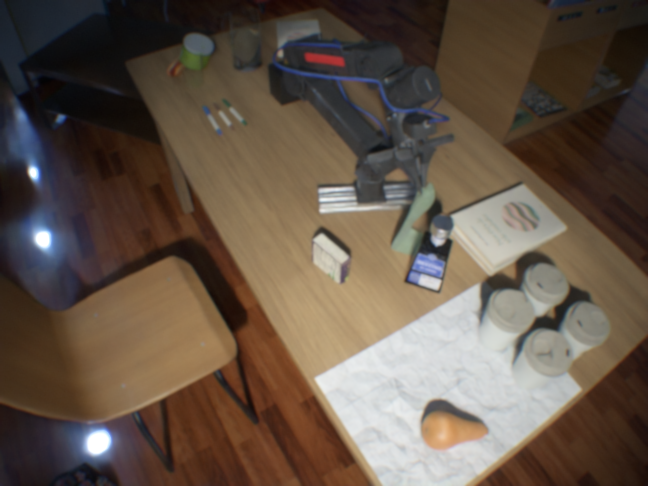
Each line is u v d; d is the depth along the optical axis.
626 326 0.895
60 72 1.998
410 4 3.479
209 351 1.164
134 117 2.218
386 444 0.750
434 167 1.171
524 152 2.380
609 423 1.491
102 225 1.989
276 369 1.609
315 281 0.948
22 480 1.307
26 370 0.886
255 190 1.103
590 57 2.321
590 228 1.062
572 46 2.391
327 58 0.877
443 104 1.347
